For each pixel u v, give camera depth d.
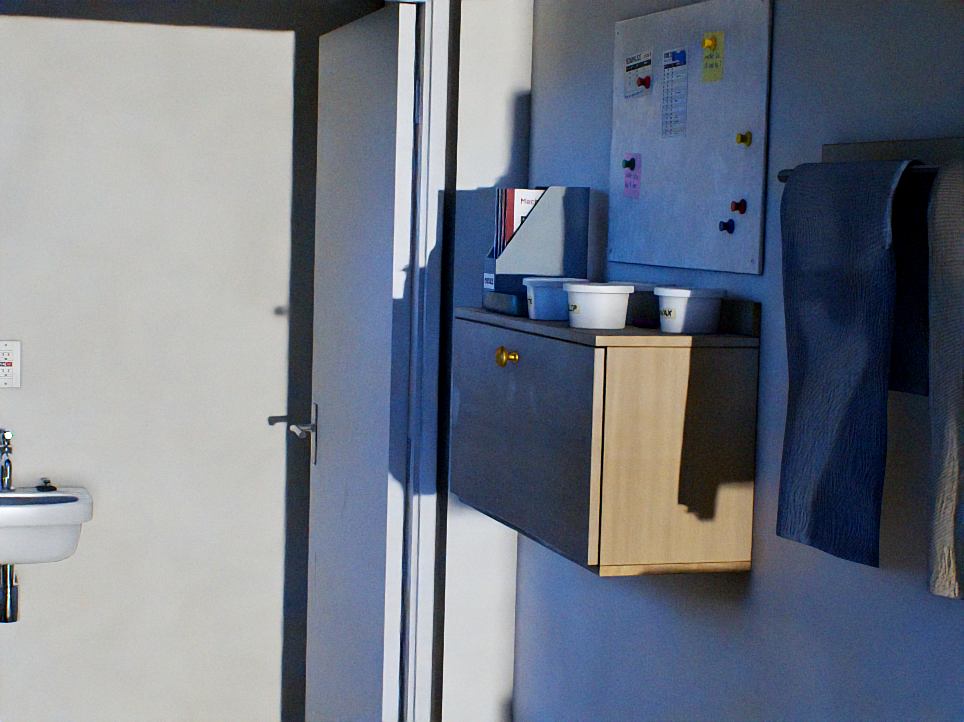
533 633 3.777
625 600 3.303
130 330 4.819
